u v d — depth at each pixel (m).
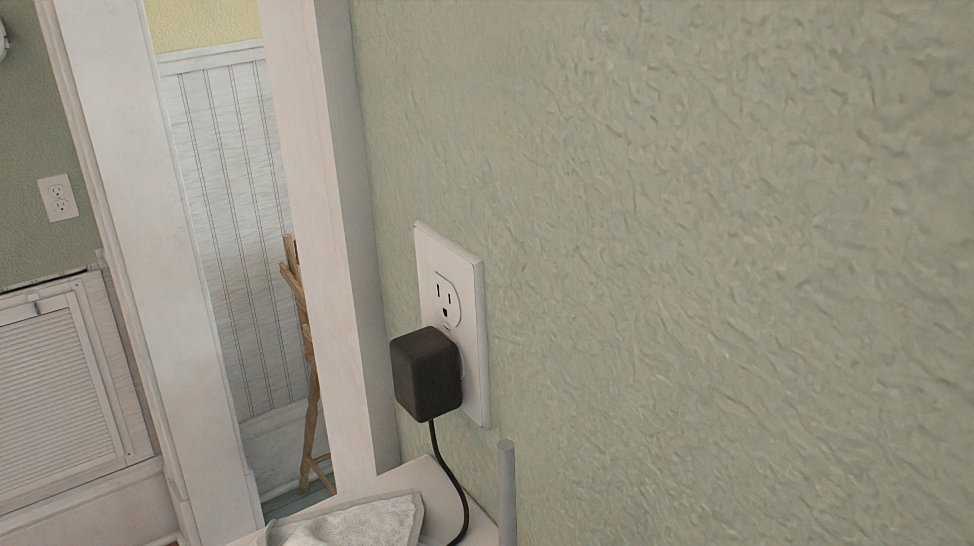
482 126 0.403
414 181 0.485
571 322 0.387
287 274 2.210
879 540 0.270
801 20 0.239
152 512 2.429
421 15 0.422
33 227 1.981
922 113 0.216
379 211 0.542
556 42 0.336
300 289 2.167
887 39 0.219
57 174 1.965
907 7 0.212
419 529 0.502
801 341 0.273
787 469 0.296
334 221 0.556
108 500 2.334
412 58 0.443
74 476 2.258
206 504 2.227
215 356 2.079
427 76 0.435
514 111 0.376
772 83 0.253
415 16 0.427
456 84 0.412
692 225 0.301
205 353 2.060
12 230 1.957
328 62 0.496
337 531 0.488
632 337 0.351
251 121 2.185
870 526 0.271
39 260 2.016
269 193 2.289
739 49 0.260
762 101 0.258
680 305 0.319
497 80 0.380
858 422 0.263
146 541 2.453
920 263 0.229
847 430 0.268
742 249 0.283
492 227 0.423
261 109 2.188
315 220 0.610
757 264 0.280
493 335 0.457
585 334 0.380
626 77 0.307
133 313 1.927
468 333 0.470
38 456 2.172
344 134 0.520
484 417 0.489
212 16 2.033
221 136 2.155
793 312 0.273
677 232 0.308
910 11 0.211
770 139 0.260
